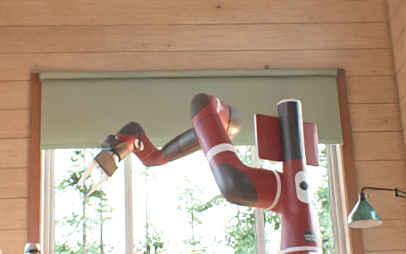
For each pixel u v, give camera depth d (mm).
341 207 4970
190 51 5144
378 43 5234
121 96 4986
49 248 4813
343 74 5132
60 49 5094
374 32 5257
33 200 4768
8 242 4701
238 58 5145
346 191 4896
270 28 5223
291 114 3091
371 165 4975
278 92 5055
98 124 4920
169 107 4980
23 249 4694
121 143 3492
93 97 4973
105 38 5145
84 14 5178
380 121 5068
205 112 3200
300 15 5264
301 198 2981
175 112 4972
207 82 5050
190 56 5130
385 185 4941
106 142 3475
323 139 4966
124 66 5083
